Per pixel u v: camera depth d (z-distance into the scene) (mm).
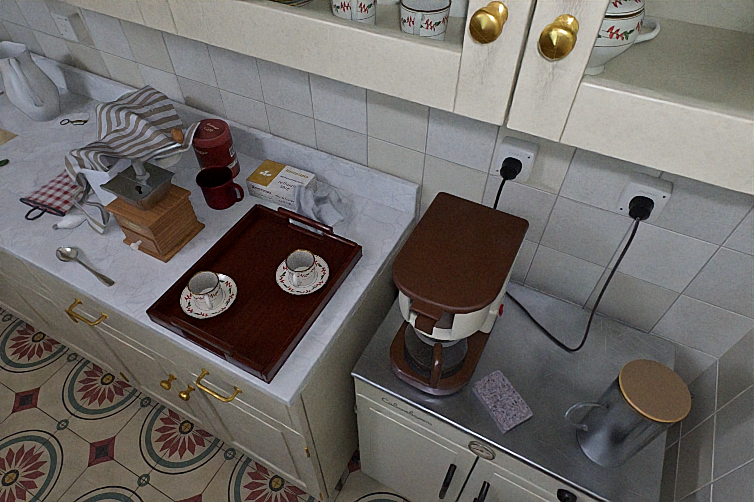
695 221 870
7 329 1980
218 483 1581
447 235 824
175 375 1223
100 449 1655
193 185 1252
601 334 1065
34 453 1649
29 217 1171
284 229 1133
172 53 1247
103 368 1723
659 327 1080
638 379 747
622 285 1050
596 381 989
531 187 992
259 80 1162
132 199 956
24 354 1902
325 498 1420
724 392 972
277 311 976
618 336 1061
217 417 1347
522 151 902
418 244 810
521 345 1045
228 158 1220
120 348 1343
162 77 1335
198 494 1559
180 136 1005
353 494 1558
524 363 1016
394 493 1560
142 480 1588
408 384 984
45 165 1306
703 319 1008
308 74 1075
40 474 1602
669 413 711
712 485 886
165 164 1294
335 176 1217
